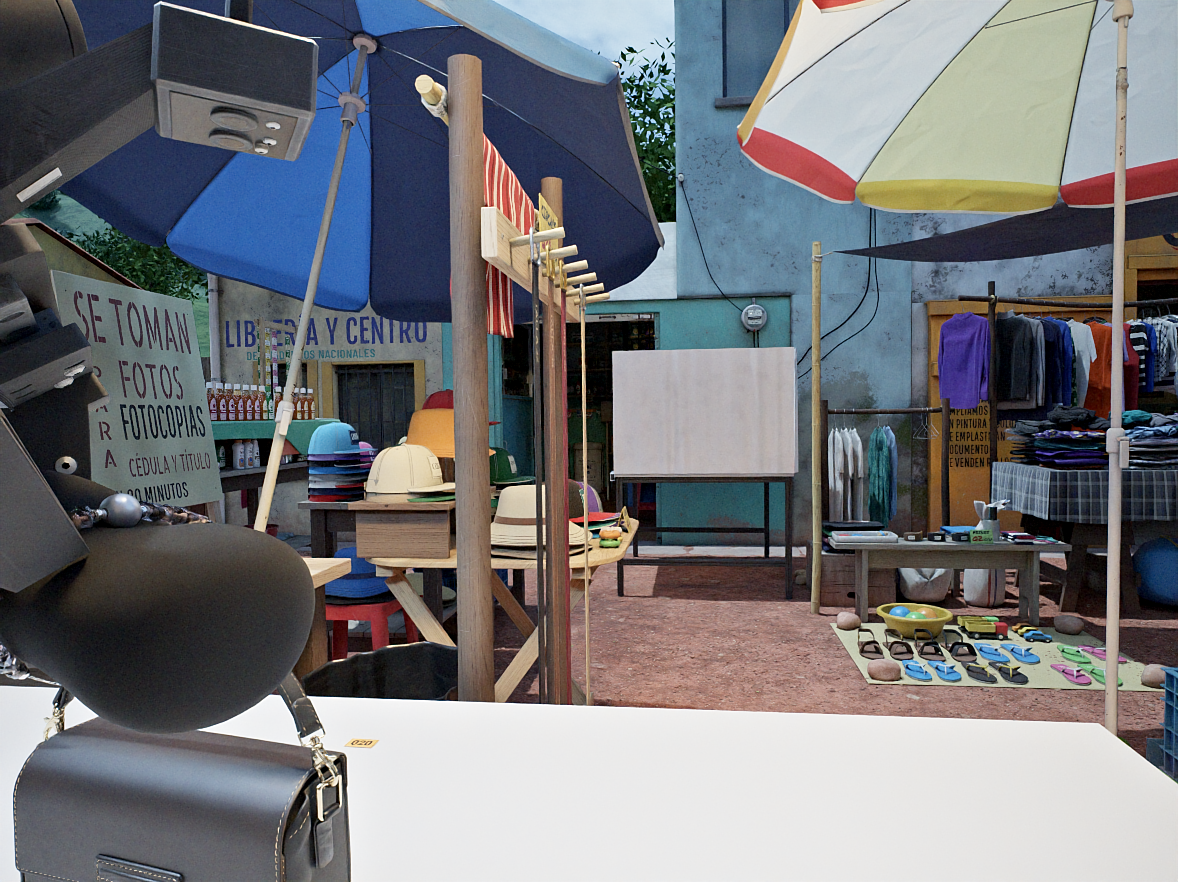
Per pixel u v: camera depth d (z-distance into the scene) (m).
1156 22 2.149
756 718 0.886
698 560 4.611
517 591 4.417
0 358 0.207
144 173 2.536
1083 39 2.255
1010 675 3.135
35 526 0.174
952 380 5.137
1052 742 0.812
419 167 2.694
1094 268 6.072
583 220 2.532
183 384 3.067
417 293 3.062
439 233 2.871
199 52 0.218
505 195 1.260
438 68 2.335
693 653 3.561
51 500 0.174
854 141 2.481
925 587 4.309
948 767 0.758
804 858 0.607
